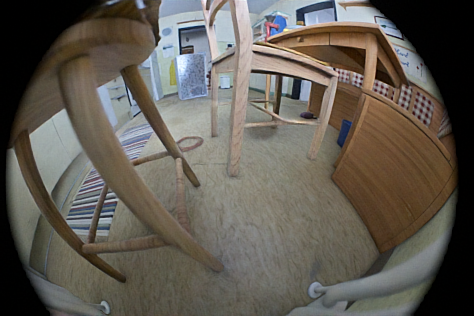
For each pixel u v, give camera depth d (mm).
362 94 262
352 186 376
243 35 176
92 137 55
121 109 1118
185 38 2531
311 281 228
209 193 454
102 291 157
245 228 359
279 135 776
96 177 530
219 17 1425
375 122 216
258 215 388
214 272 270
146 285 222
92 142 57
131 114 1402
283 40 518
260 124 393
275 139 734
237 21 142
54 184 276
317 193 437
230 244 325
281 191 452
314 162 576
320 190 447
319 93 1033
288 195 438
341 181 434
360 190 337
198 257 189
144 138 827
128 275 229
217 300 217
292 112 1237
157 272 255
